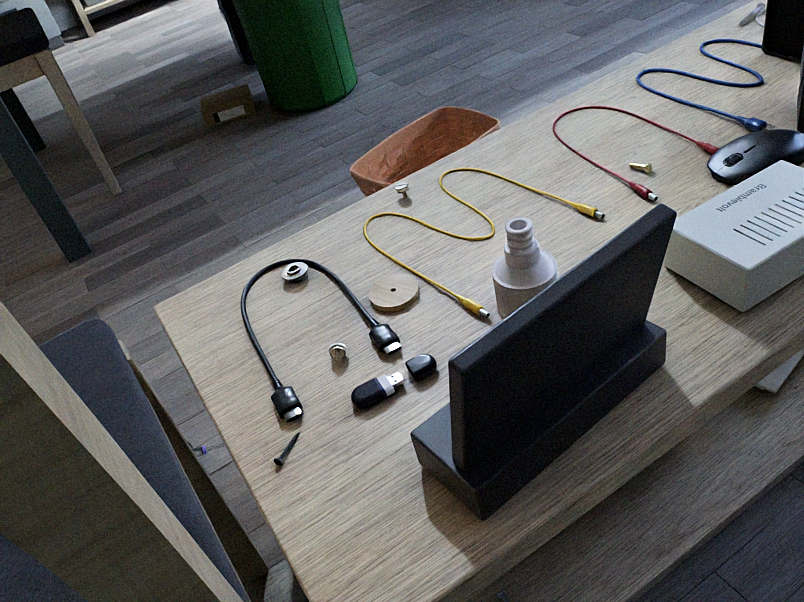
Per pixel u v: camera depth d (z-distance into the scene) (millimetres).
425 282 659
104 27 3523
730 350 516
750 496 727
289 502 498
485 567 431
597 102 859
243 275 735
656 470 776
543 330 389
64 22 3663
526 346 386
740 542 822
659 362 509
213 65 2644
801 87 704
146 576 257
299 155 1881
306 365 606
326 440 535
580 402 463
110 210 1880
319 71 2013
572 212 693
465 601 439
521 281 562
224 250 1590
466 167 806
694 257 557
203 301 715
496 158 807
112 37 3327
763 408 806
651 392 503
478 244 686
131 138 2252
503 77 1981
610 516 746
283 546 471
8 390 176
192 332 679
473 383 369
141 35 3231
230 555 876
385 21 2595
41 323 1524
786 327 521
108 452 238
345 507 485
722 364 508
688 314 553
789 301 540
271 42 1953
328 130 1963
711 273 548
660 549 706
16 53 1665
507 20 2326
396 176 1554
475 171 795
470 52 2178
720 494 737
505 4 2452
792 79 800
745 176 657
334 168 1779
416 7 2644
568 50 2028
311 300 676
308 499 497
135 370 677
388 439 523
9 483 195
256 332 657
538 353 404
